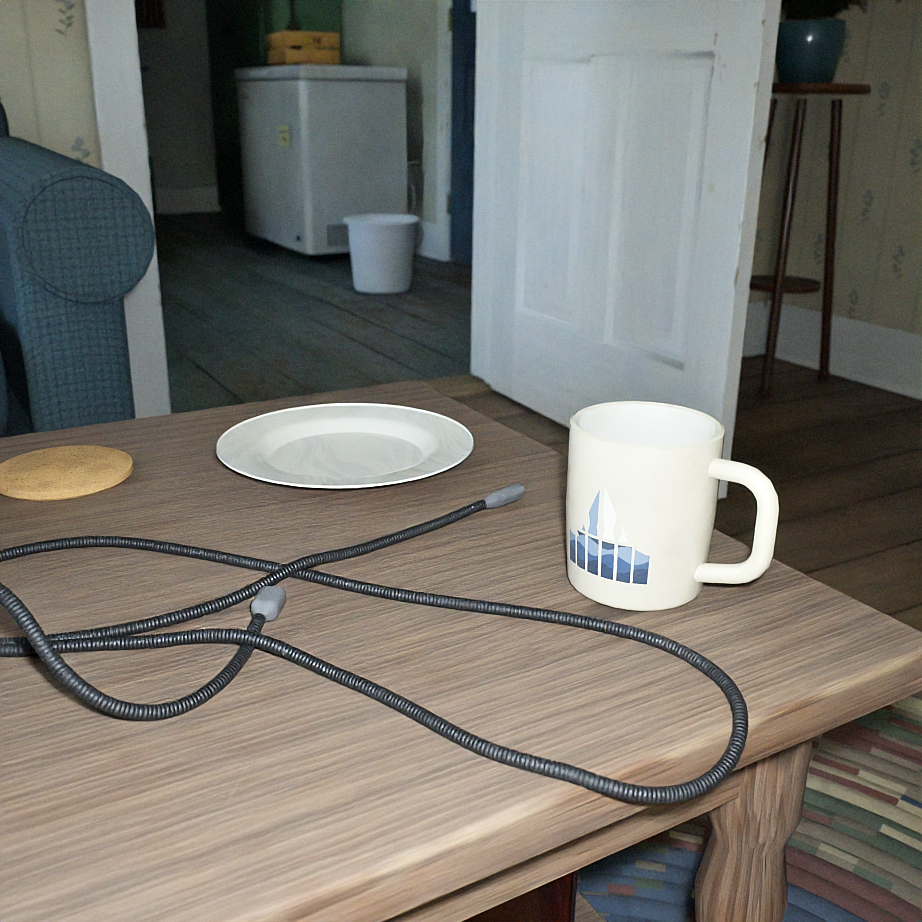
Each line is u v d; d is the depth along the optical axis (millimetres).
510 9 2240
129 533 624
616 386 2092
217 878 349
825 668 484
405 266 3870
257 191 5018
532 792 395
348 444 774
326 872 353
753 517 1833
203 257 4710
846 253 2731
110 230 1197
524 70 2231
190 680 467
